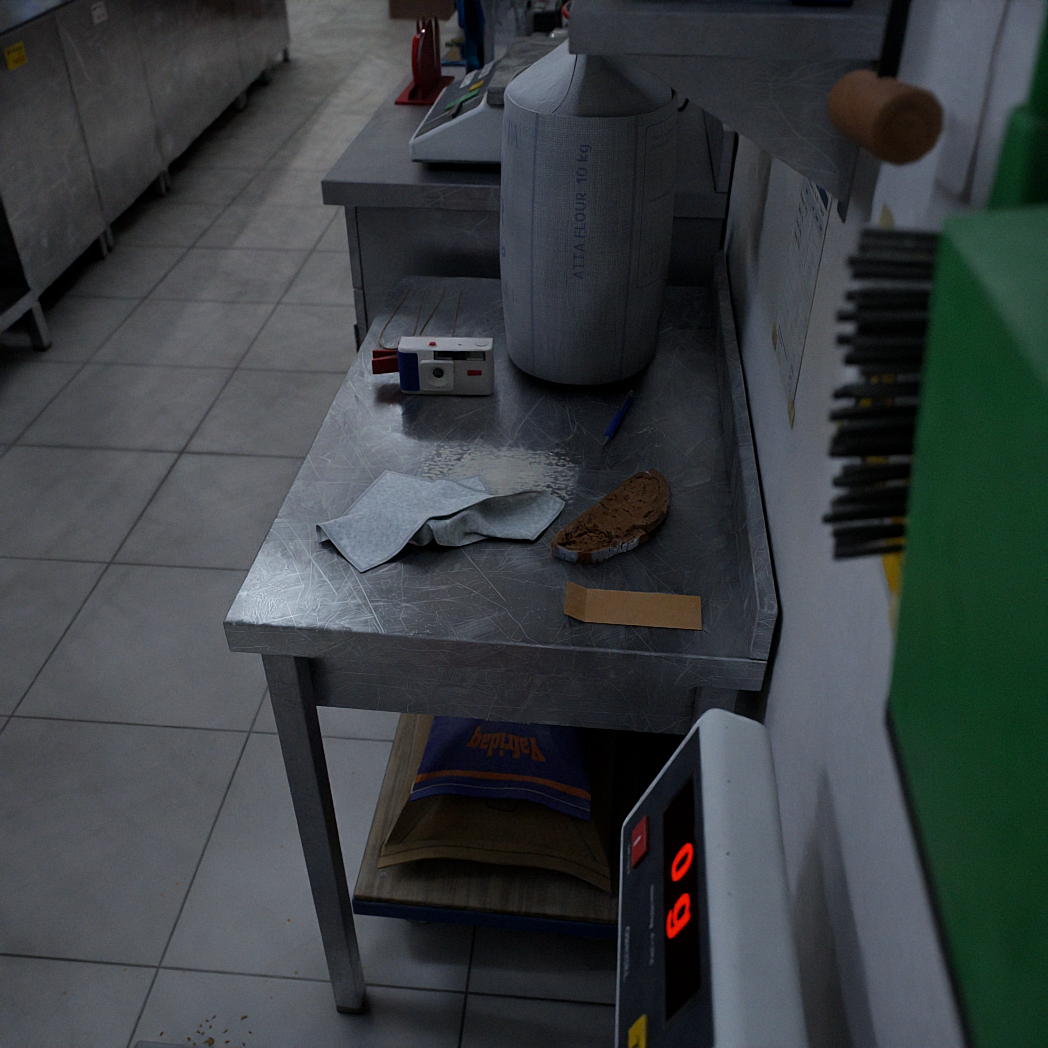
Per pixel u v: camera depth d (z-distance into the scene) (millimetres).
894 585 545
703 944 547
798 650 797
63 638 2018
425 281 1571
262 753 1780
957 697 285
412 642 933
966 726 277
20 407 2752
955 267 267
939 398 290
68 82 3258
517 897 1395
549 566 1008
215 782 1730
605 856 1389
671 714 1036
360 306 1698
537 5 2510
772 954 534
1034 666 220
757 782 625
